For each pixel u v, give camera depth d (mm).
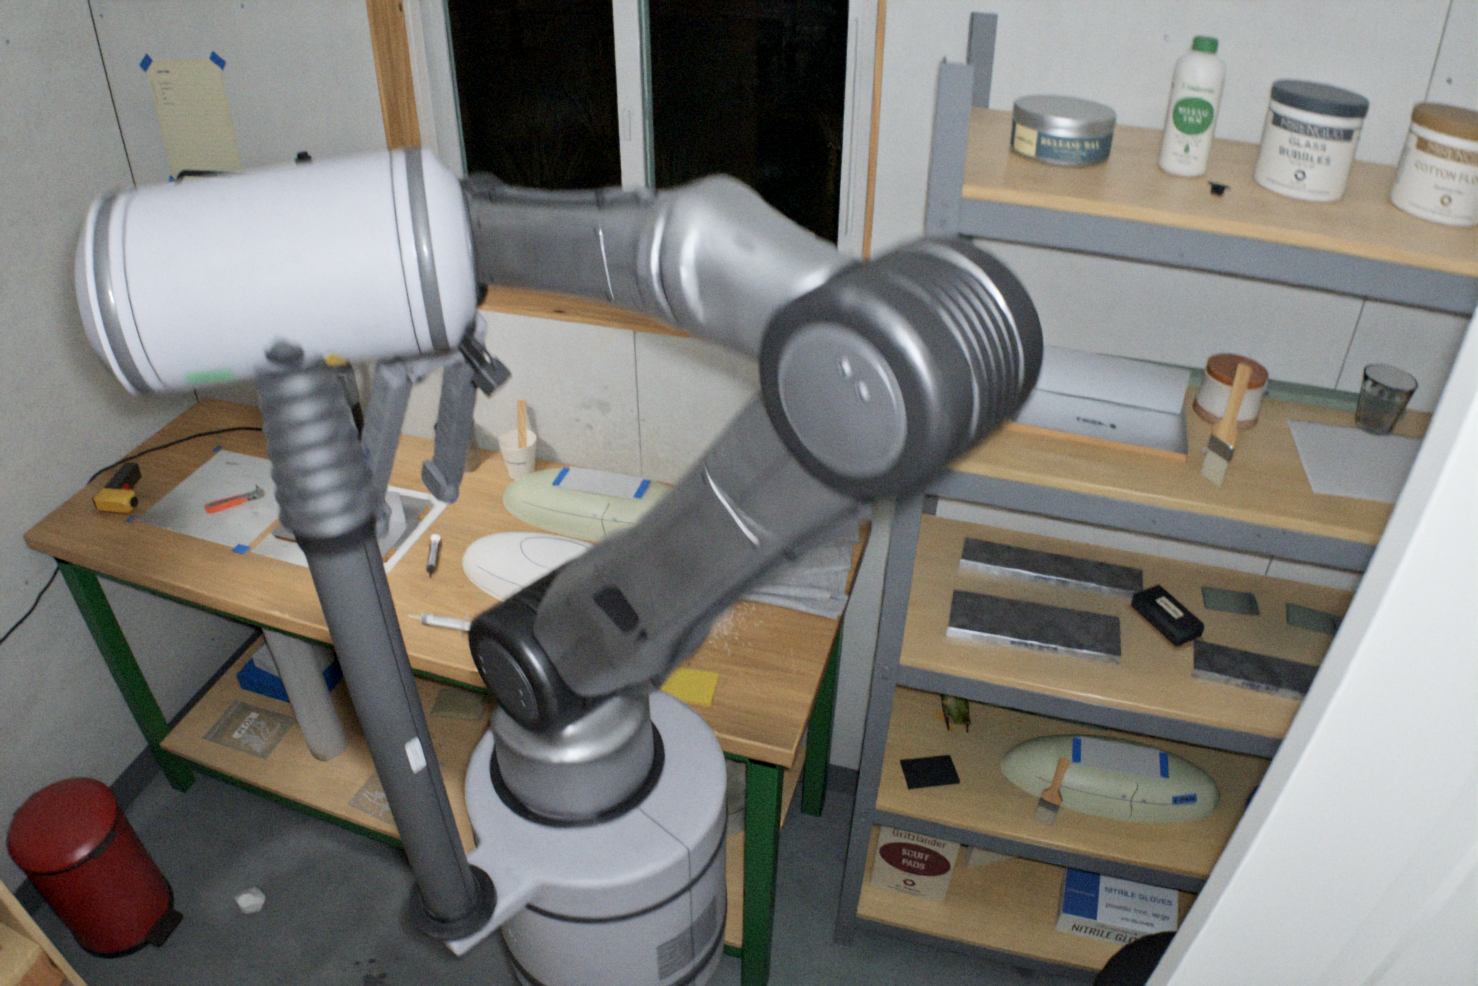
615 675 837
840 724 2277
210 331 556
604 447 2050
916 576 1715
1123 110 1372
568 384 1990
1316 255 1022
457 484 1152
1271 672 1469
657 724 1140
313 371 596
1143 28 1299
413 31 1769
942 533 1813
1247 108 1307
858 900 1954
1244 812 1706
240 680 2423
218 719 2358
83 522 1943
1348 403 1423
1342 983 700
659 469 2034
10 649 1958
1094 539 1787
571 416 2033
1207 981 737
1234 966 716
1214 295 1472
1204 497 1250
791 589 1724
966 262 510
